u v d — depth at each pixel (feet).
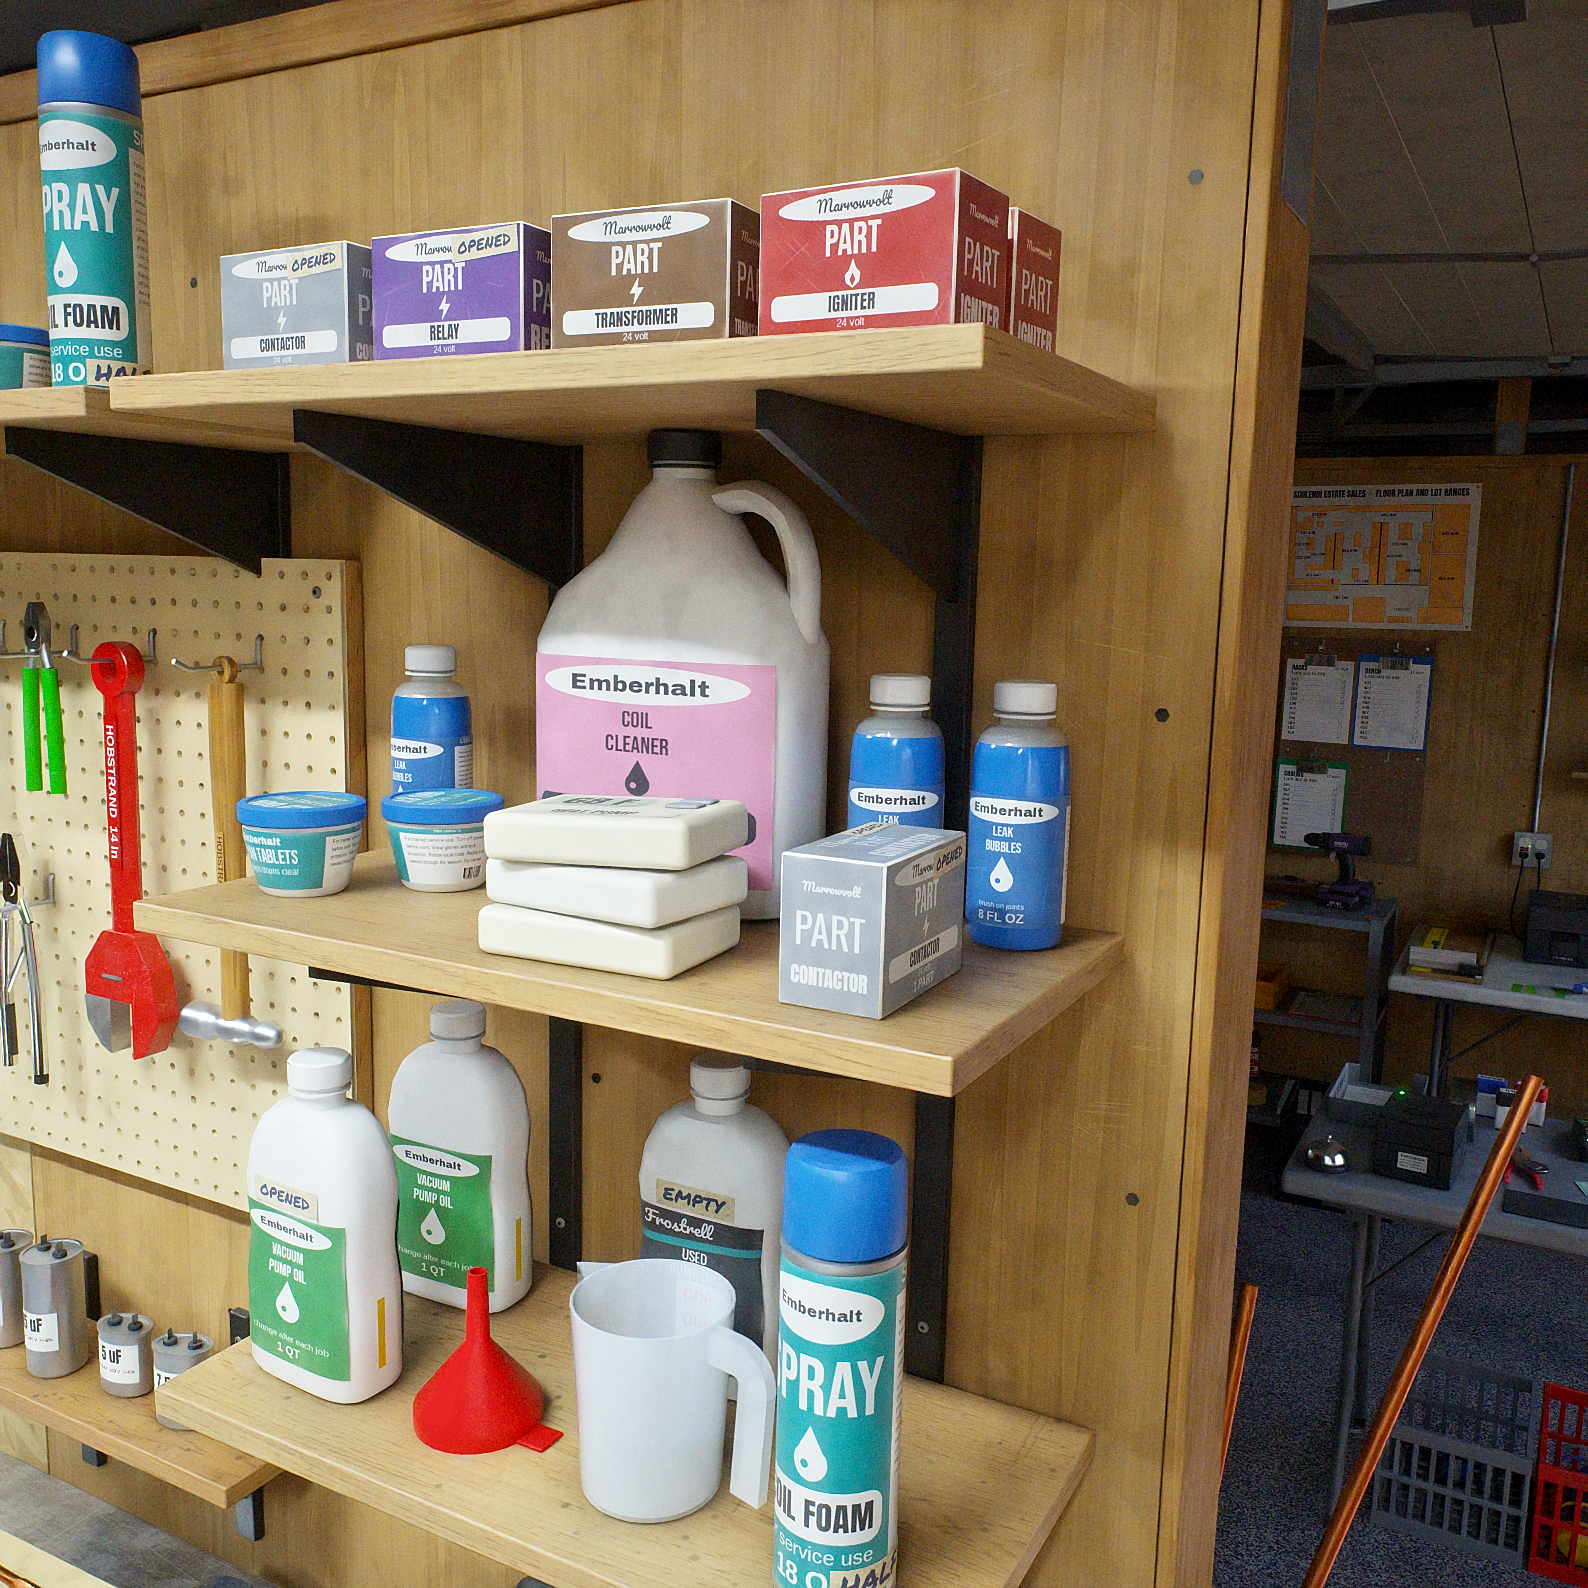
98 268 3.226
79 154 3.182
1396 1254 13.273
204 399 2.655
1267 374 2.715
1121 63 2.704
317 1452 2.871
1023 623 2.924
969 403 2.337
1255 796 2.988
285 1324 3.062
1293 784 16.081
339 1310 2.983
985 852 2.681
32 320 4.255
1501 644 15.095
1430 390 22.325
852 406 2.418
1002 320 2.269
